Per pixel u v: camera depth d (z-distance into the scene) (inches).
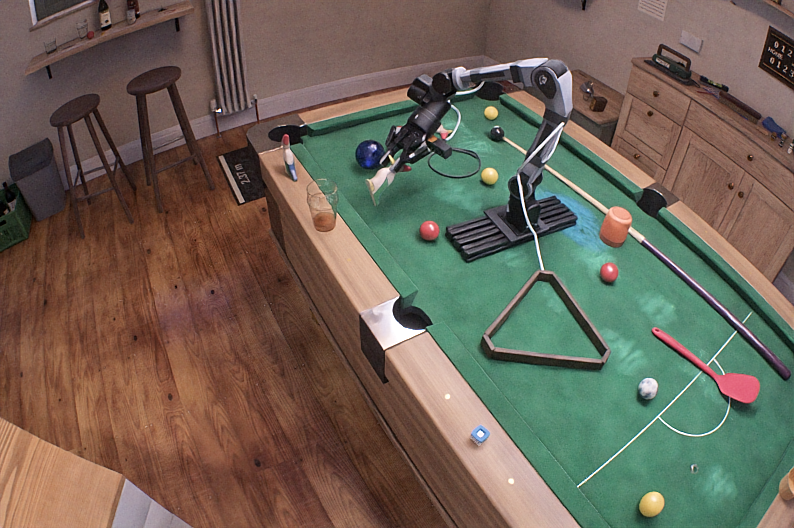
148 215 97.23
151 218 96.49
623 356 37.55
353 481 59.11
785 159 62.04
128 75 98.18
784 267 81.35
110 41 89.44
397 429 45.60
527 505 27.14
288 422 65.06
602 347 37.25
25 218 90.91
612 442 31.76
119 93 99.67
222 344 74.16
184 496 54.84
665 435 31.78
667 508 27.21
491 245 45.22
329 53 126.44
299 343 75.26
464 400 33.02
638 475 29.53
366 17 124.27
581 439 32.12
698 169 83.25
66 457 28.10
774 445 29.43
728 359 36.77
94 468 28.02
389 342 36.43
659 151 91.26
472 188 53.74
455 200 52.01
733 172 74.97
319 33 120.54
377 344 36.98
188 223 95.44
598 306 41.62
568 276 44.29
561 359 36.14
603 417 33.39
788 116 69.09
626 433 32.23
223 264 87.15
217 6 95.51
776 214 68.22
